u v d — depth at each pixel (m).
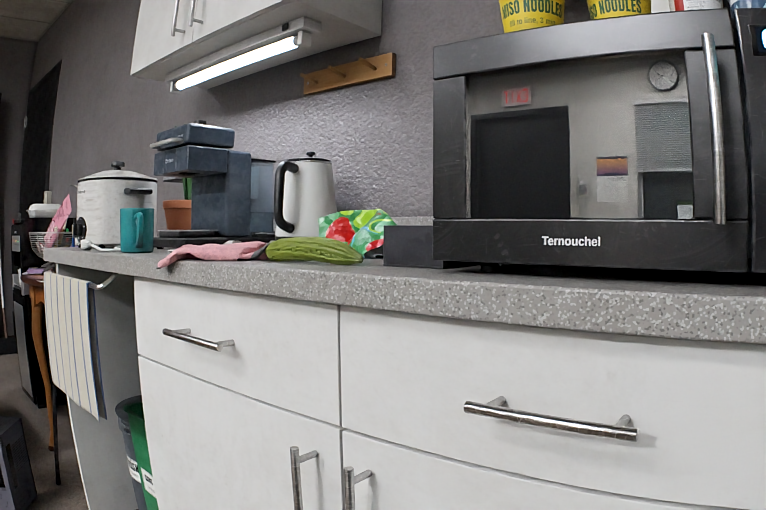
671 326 0.412
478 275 0.592
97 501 1.422
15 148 3.513
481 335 0.545
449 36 1.222
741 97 0.426
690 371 0.423
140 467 1.208
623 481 0.456
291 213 1.254
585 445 0.480
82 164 2.578
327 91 1.453
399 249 0.727
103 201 1.279
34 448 1.837
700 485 0.412
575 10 1.040
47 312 1.251
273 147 1.587
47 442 1.933
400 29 1.305
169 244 1.250
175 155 1.239
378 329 0.622
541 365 0.507
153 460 0.990
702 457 0.413
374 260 0.876
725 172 0.408
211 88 1.790
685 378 0.426
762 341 0.366
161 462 0.968
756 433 0.384
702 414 0.415
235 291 0.783
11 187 3.512
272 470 0.749
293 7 1.132
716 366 0.410
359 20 1.267
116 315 1.540
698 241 0.458
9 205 3.506
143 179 1.355
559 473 0.495
